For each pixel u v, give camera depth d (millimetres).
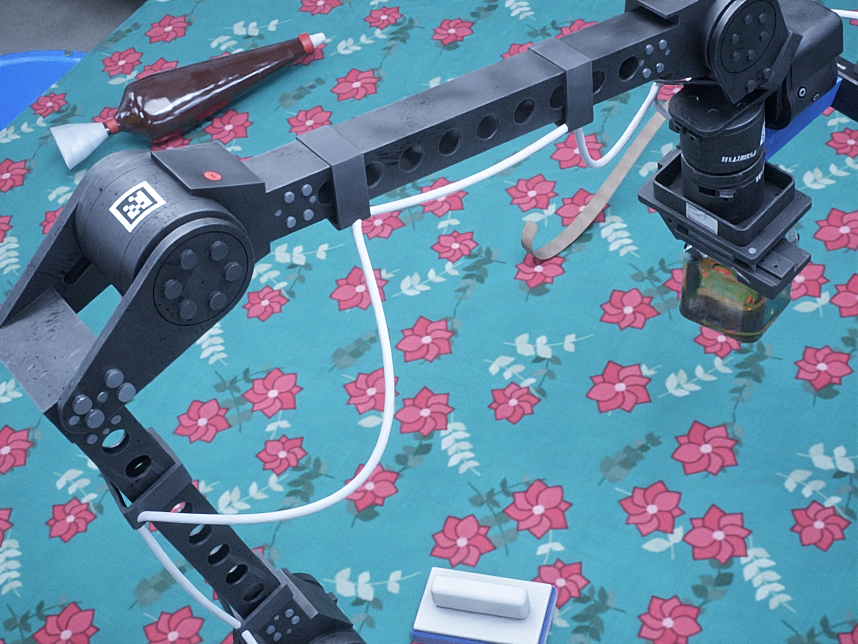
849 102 1055
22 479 1418
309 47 1758
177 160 757
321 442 1387
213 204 736
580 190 1560
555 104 887
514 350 1424
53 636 1290
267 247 786
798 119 1049
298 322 1498
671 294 1439
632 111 1631
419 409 1394
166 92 1700
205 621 1274
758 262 1048
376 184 811
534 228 1459
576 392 1376
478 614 1209
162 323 735
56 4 3300
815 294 1408
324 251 1562
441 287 1498
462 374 1415
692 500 1274
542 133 1632
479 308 1469
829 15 982
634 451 1320
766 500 1262
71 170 1727
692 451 1309
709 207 1039
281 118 1727
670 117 1033
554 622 1217
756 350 1374
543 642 1191
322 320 1494
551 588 1216
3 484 1418
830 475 1268
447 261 1521
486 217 1556
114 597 1307
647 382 1370
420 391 1409
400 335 1462
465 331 1452
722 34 903
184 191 737
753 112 977
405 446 1367
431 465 1347
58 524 1374
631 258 1481
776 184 1063
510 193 1575
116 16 3227
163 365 751
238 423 1420
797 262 1052
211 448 1405
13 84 2478
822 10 986
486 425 1368
